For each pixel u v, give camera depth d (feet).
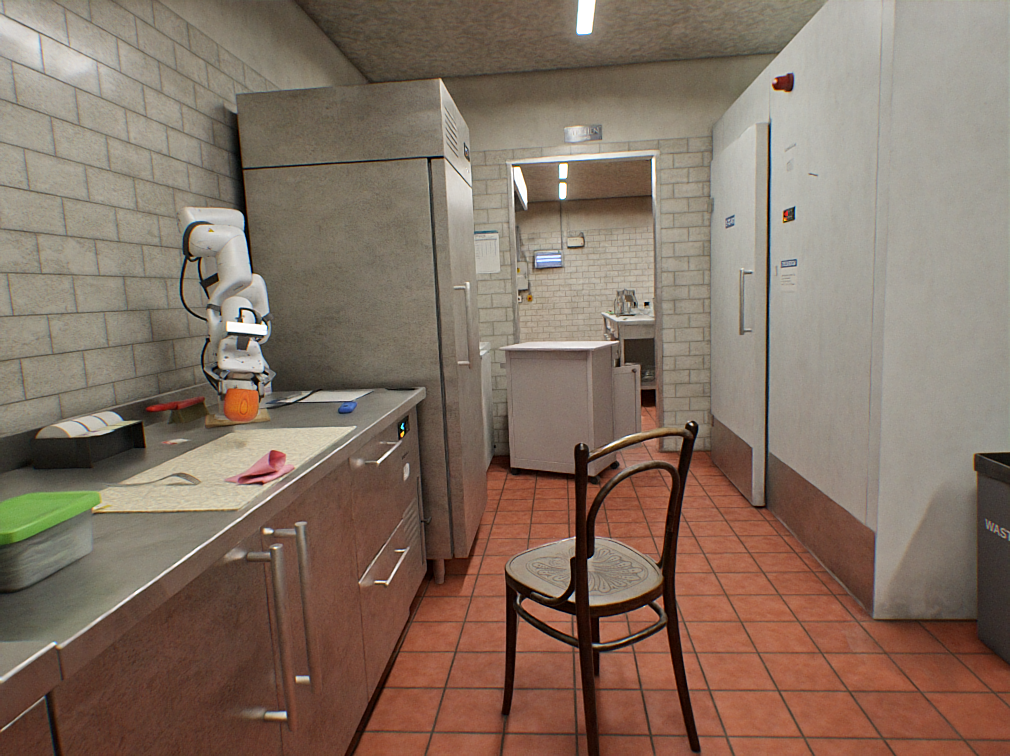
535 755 5.473
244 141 8.028
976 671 6.348
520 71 14.319
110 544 3.089
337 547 4.992
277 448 4.917
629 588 5.187
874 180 7.020
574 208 35.107
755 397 10.935
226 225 5.659
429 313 8.142
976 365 6.914
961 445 7.043
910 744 5.402
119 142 6.155
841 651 6.793
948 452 7.065
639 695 6.214
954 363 6.929
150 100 6.649
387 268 8.105
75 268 5.541
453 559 9.619
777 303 10.301
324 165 7.989
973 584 7.245
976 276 6.788
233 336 5.139
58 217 5.372
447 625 7.700
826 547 8.654
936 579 7.271
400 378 8.291
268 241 8.180
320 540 4.655
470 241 9.883
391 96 7.808
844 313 7.876
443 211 7.960
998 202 6.671
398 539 6.786
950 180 6.678
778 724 5.719
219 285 5.557
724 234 12.497
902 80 6.583
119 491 3.943
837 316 8.079
